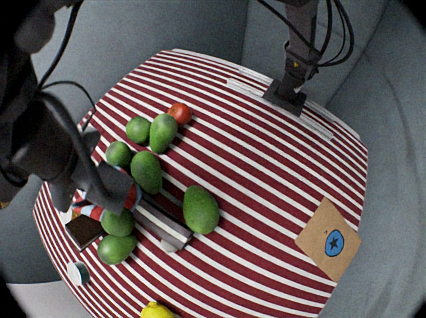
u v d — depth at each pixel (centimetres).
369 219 33.8
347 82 94.3
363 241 31.5
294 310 21.7
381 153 38.8
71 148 9.7
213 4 62.2
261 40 120.1
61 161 8.3
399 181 24.9
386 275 14.1
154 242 27.9
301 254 27.4
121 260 21.9
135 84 46.3
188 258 27.1
